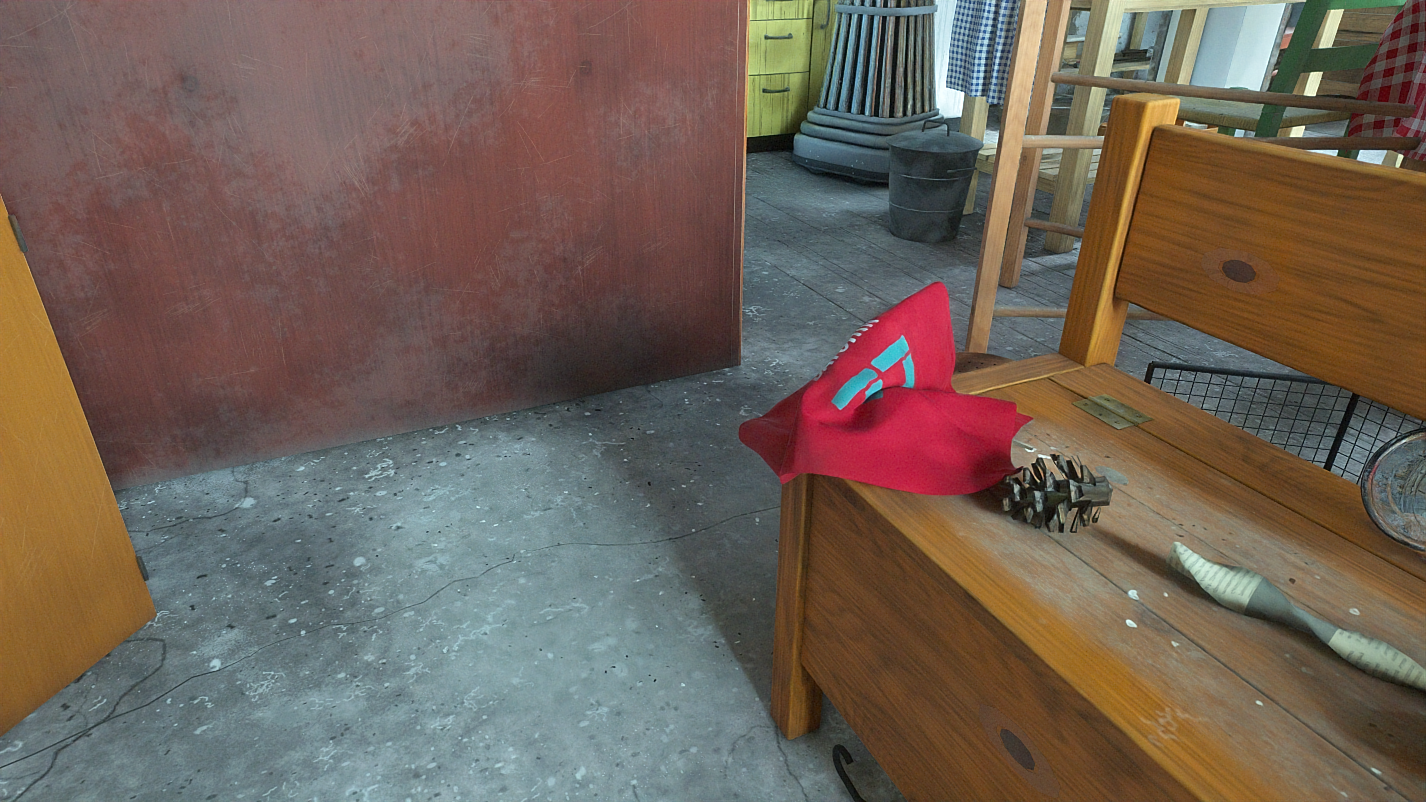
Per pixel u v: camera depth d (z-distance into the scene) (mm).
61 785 1007
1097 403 919
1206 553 702
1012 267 2396
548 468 1591
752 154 3864
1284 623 633
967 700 727
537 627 1227
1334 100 1815
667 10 1576
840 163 3409
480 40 1465
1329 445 1691
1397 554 705
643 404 1808
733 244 1835
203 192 1388
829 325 2184
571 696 1118
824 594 919
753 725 1080
